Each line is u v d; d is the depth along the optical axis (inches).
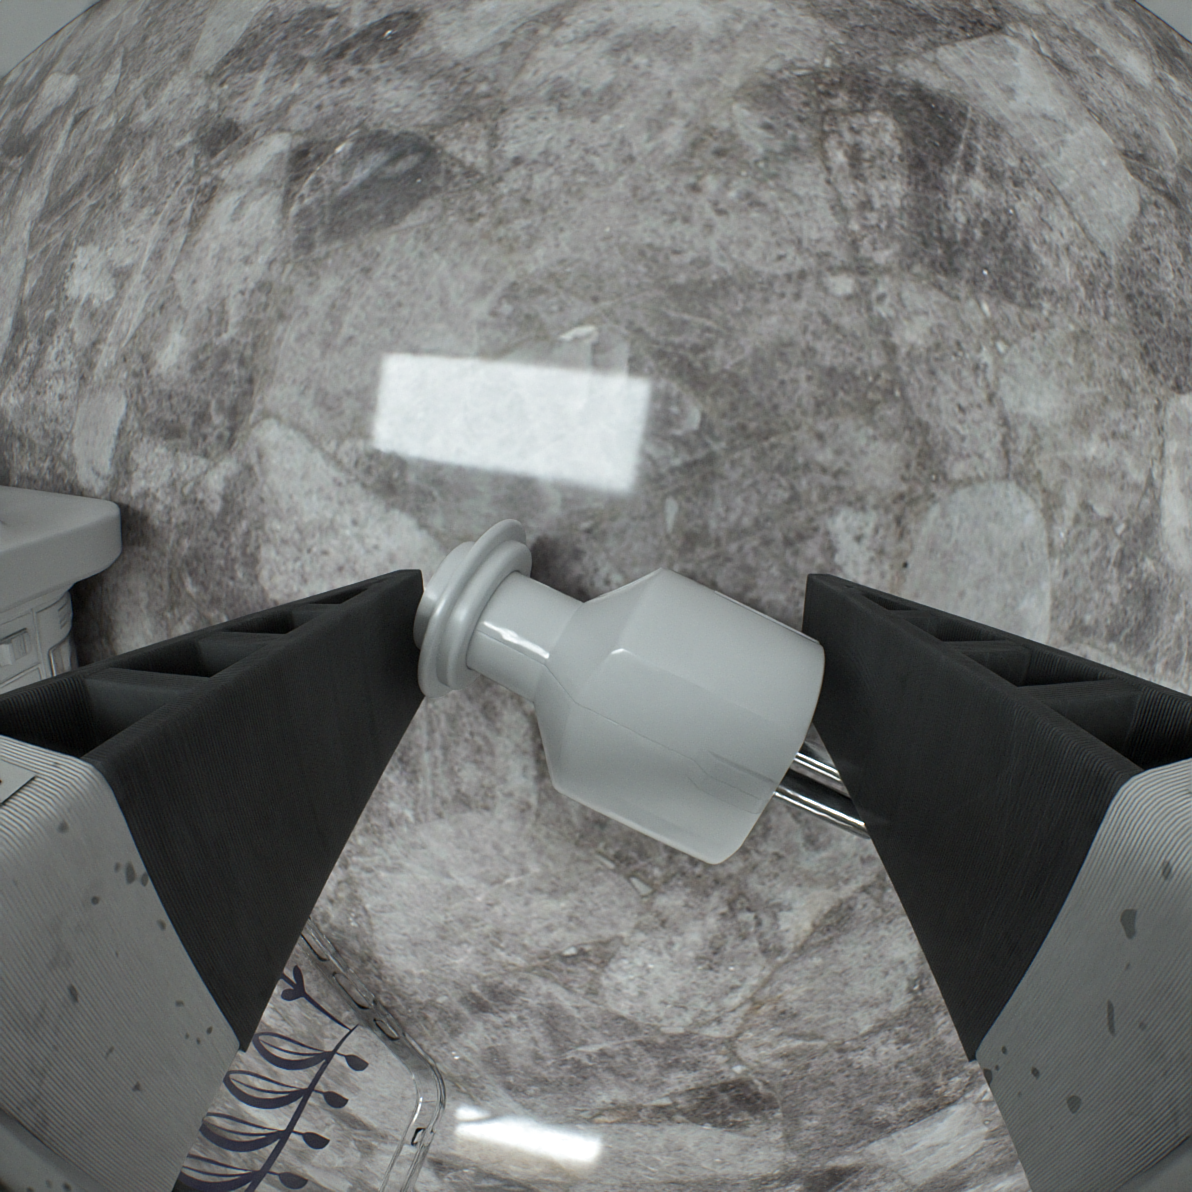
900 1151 4.86
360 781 2.73
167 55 3.84
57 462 4.65
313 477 4.33
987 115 3.29
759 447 3.97
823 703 3.37
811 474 3.96
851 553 4.00
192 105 3.94
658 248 3.84
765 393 3.92
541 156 3.80
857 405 3.85
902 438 3.85
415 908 4.80
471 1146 5.41
